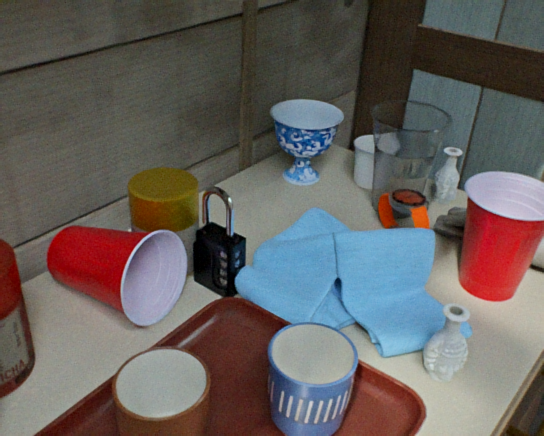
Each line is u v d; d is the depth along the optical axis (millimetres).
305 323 503
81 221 701
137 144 724
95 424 505
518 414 730
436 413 539
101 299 602
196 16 724
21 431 503
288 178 873
